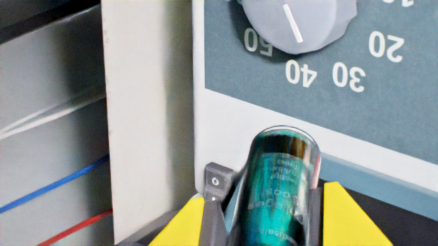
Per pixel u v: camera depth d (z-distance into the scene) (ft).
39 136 3.282
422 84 1.301
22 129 2.684
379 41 1.316
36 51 3.842
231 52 1.469
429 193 1.345
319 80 1.394
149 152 1.907
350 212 0.432
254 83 1.464
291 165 0.483
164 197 1.925
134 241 1.775
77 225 2.289
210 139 1.555
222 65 1.488
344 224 0.424
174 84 1.808
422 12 1.265
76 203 2.942
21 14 5.866
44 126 3.339
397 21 1.291
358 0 1.314
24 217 2.881
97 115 3.403
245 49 1.452
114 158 1.970
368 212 1.362
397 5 1.283
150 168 1.920
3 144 3.238
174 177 1.890
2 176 3.072
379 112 1.354
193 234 0.438
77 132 3.303
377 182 1.381
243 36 1.446
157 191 1.931
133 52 1.841
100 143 3.241
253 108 1.483
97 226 2.841
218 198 1.560
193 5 1.487
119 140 1.944
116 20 1.838
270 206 0.460
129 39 1.835
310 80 1.403
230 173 1.542
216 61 1.492
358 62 1.347
